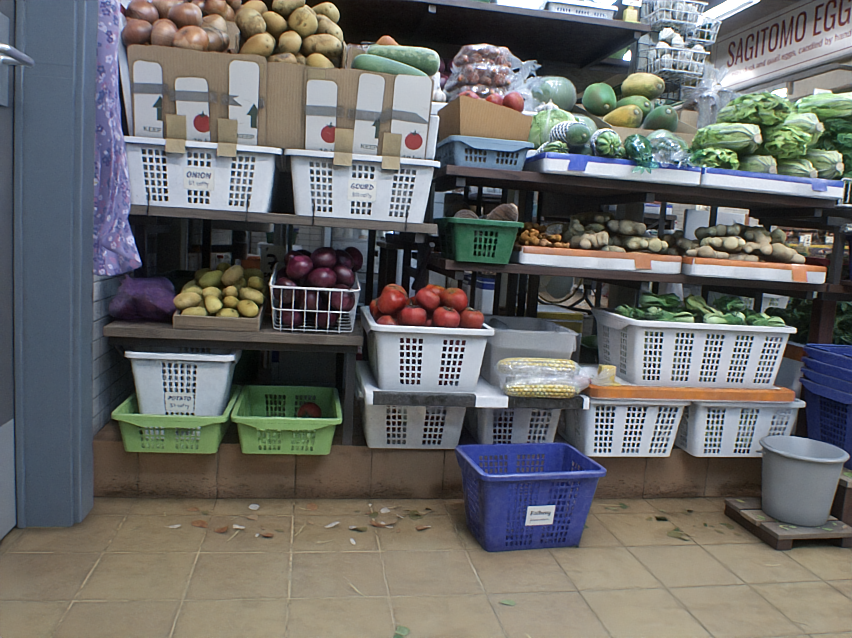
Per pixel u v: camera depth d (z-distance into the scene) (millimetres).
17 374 1507
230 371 1862
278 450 1743
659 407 2043
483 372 1926
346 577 1448
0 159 1394
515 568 1537
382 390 1711
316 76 1596
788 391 1932
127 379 2095
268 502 1811
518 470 1944
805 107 2194
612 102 2226
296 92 1614
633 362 1874
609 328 2015
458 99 1743
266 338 1751
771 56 6240
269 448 1774
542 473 1582
